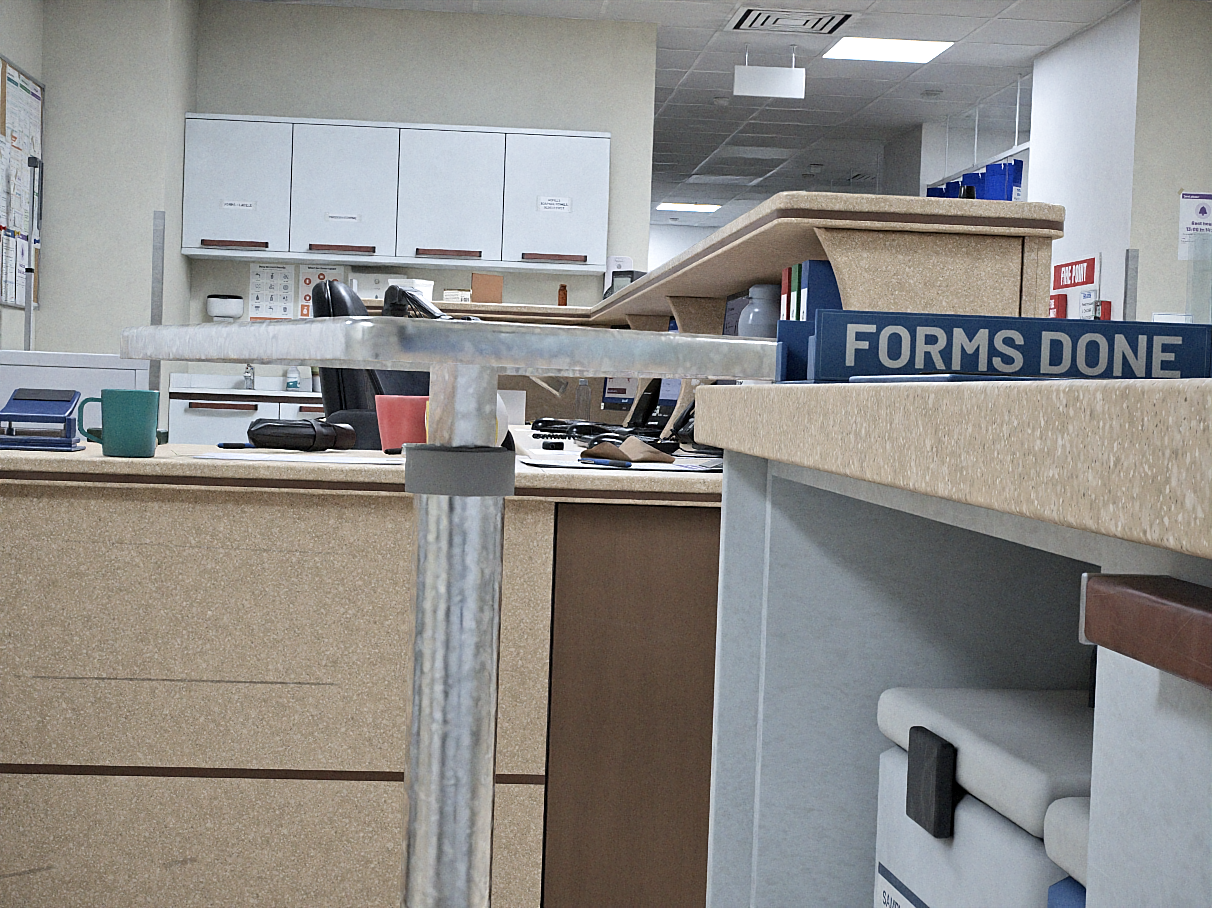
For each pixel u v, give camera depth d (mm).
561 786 2660
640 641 2660
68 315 8126
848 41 9449
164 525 2603
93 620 2600
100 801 2610
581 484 2614
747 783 1299
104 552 2598
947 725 1114
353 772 2635
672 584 2661
